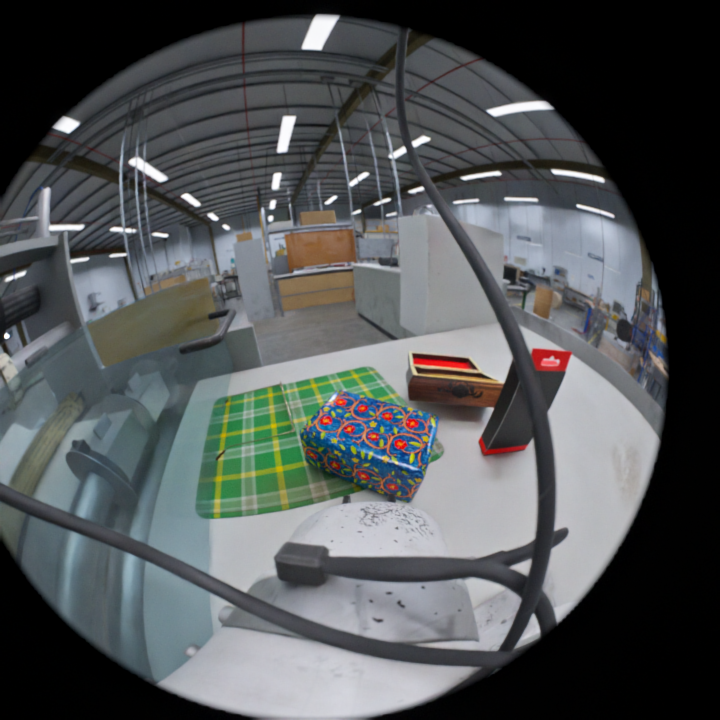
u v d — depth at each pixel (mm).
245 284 4169
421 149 6052
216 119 3217
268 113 3605
